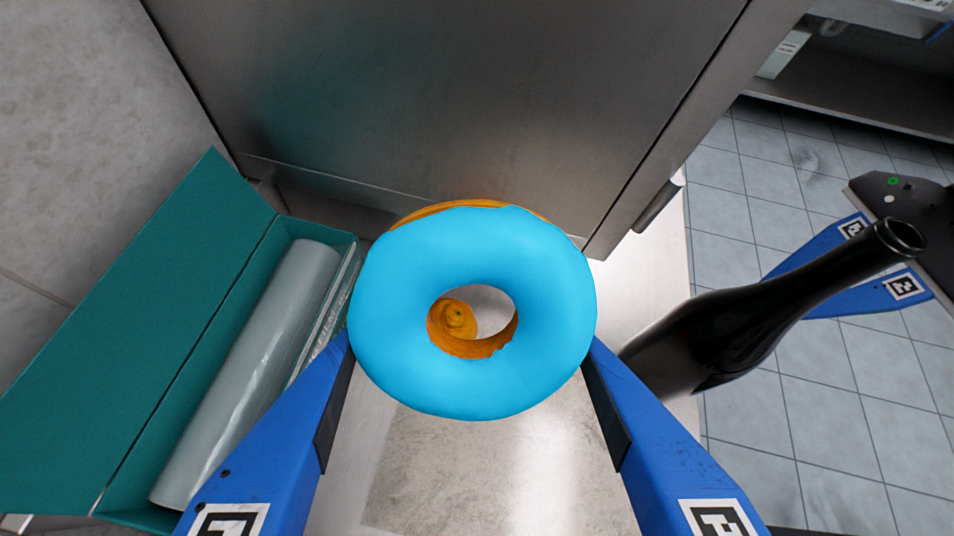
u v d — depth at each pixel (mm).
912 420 1401
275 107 349
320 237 460
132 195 319
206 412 346
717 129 2126
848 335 1553
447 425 434
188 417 371
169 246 332
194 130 364
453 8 243
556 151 319
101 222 299
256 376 366
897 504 1252
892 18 1665
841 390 1431
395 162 374
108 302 293
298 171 421
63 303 287
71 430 277
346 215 504
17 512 253
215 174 367
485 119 308
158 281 325
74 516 318
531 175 348
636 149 300
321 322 398
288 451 113
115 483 303
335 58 293
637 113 275
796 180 1984
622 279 558
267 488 103
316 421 123
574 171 333
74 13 248
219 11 282
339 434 420
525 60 261
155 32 304
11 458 249
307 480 113
